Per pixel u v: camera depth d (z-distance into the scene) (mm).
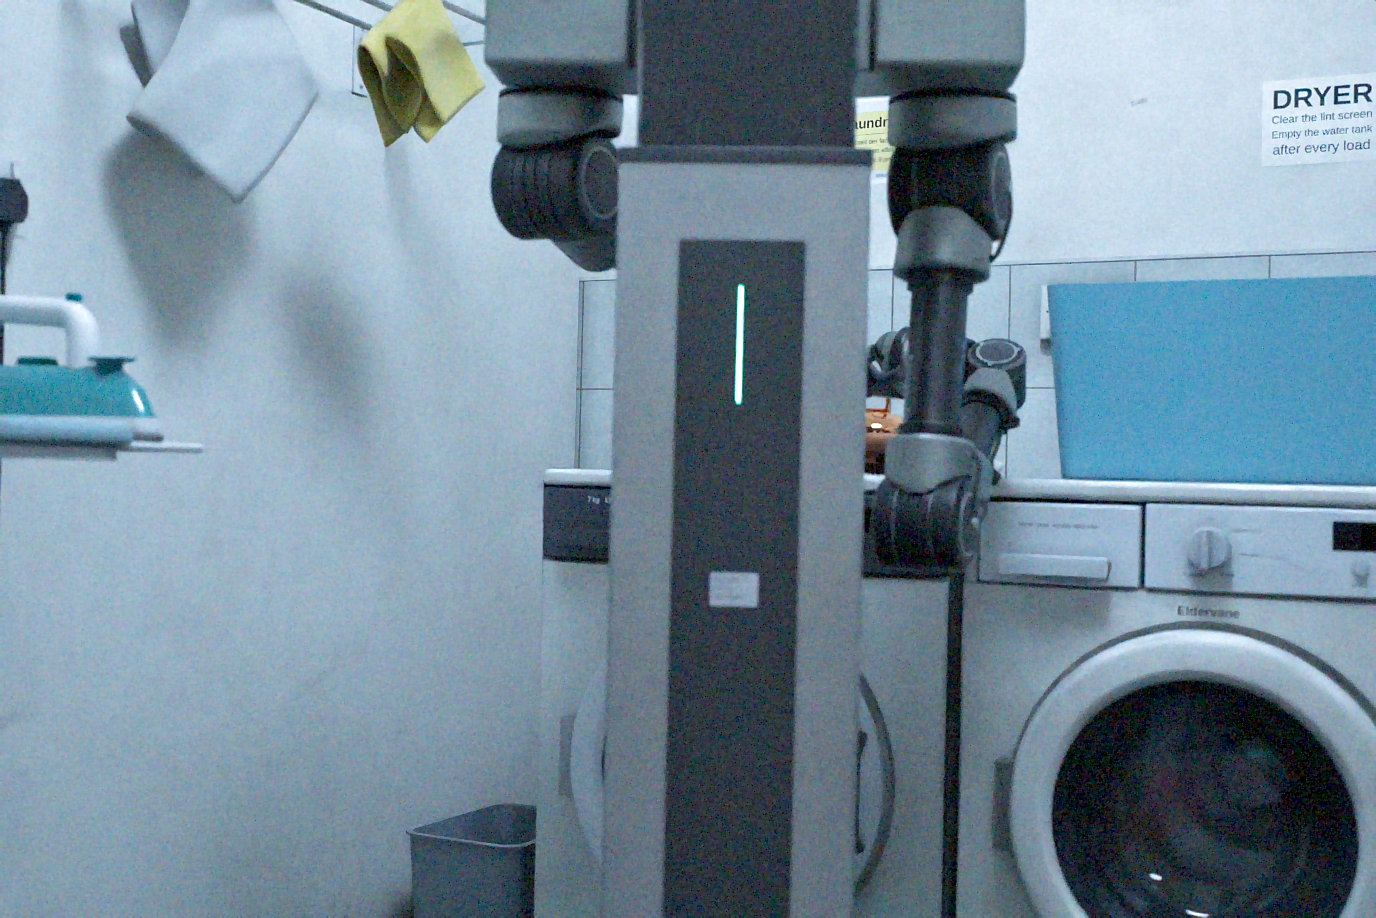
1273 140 2520
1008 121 1816
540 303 2945
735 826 1608
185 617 2175
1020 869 2008
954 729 2139
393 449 2569
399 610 2589
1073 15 2664
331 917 2452
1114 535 2003
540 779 2364
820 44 1633
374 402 2525
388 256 2550
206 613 2209
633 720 1619
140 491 2101
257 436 2293
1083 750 1994
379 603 2543
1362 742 1837
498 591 2838
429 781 2667
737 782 1609
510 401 2863
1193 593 1968
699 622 1614
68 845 2005
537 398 2941
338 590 2455
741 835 1608
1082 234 2649
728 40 1639
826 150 1613
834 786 1604
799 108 1633
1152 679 1943
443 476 2689
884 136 2802
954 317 1798
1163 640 1939
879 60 1711
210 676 2218
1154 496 1983
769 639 1609
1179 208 2582
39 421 1395
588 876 2325
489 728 2820
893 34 1710
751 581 1611
